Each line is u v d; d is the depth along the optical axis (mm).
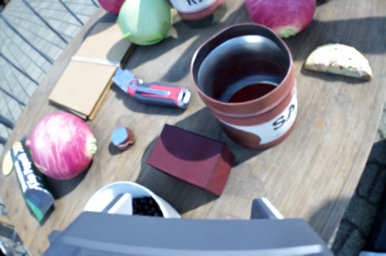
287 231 87
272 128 243
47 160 294
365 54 285
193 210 286
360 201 869
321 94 288
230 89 319
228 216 269
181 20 430
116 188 279
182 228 89
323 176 251
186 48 395
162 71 392
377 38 286
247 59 283
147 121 362
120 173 342
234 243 80
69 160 305
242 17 383
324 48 295
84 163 326
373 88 265
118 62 420
